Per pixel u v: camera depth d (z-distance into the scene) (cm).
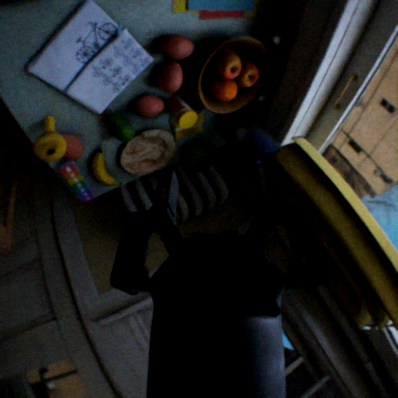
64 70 28.9
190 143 67.8
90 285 73.0
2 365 49.1
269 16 39.0
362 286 44.2
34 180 98.2
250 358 6.7
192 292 10.8
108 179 58.5
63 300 70.3
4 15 14.9
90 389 53.6
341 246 49.5
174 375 6.5
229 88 47.0
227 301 10.2
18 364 51.7
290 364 71.4
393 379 44.7
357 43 34.4
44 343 59.5
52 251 80.0
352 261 47.4
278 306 9.9
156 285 11.3
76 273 74.6
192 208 81.7
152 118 52.9
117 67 34.5
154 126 55.7
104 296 71.8
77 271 75.1
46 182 98.1
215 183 83.1
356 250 42.6
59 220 85.4
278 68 53.0
